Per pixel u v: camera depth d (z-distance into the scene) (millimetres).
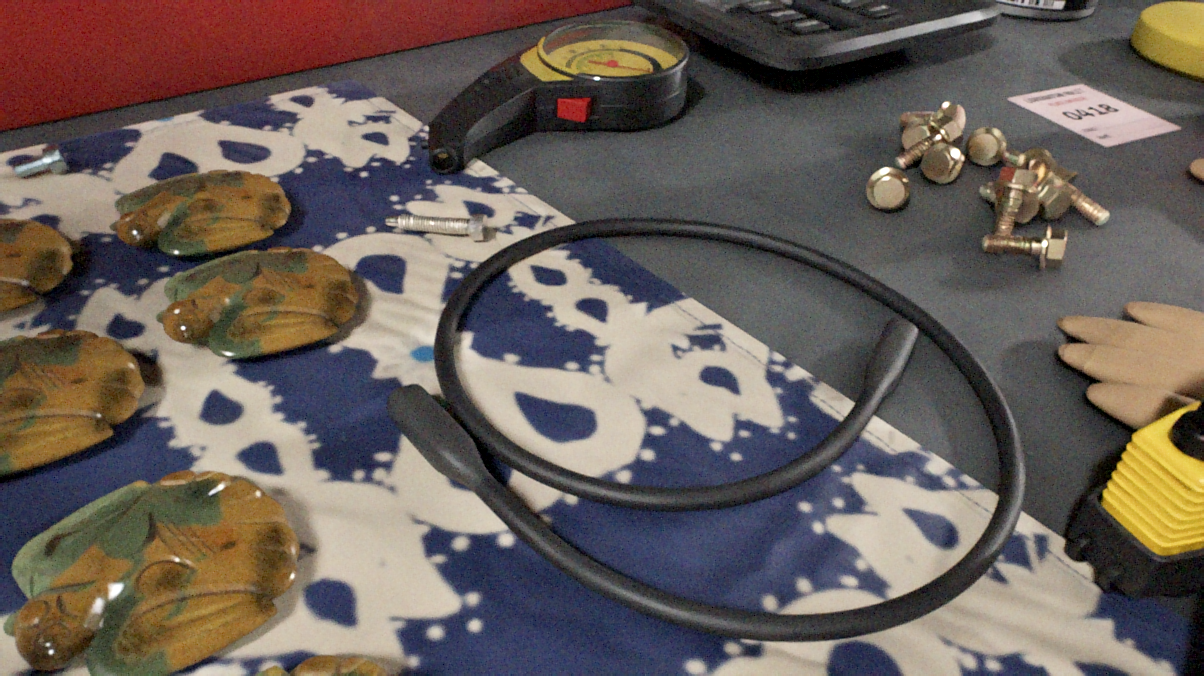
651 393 280
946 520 247
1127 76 553
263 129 401
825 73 515
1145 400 273
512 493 242
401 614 210
